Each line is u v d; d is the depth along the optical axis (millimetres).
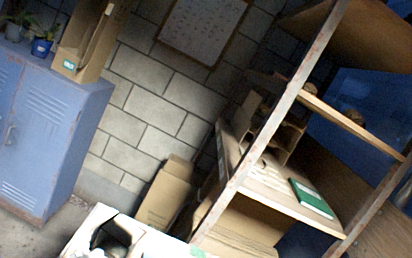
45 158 1324
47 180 1358
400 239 690
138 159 1832
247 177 854
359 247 817
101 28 1148
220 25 1591
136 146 1808
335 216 941
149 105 1734
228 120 1607
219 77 1686
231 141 1178
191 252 692
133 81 1694
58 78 1219
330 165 1226
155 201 1450
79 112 1251
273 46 1632
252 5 1567
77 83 1288
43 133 1287
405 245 665
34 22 1214
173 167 1535
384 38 772
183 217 1378
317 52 655
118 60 1659
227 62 1661
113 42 1409
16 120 1270
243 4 1556
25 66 1197
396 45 763
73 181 1738
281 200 815
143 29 1609
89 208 1877
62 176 1443
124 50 1642
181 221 1383
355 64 1254
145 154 1822
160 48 1640
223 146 1044
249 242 1093
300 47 1631
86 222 595
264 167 1018
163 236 697
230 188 754
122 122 1765
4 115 1263
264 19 1589
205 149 1634
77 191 1901
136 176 1866
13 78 1212
